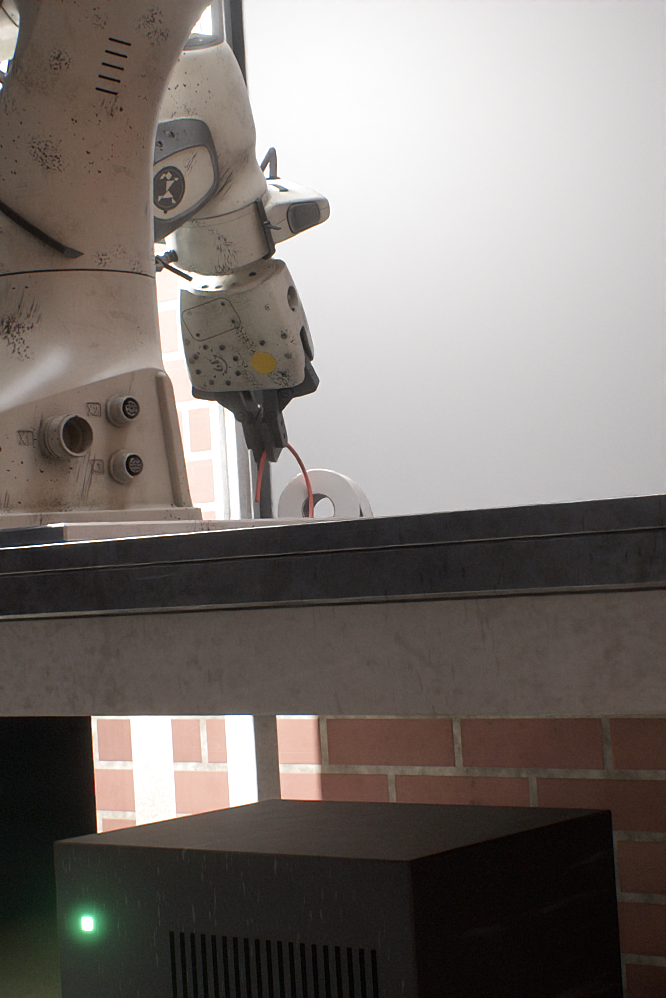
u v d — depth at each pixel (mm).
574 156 2122
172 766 2600
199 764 2569
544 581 713
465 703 748
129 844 1417
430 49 2241
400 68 2268
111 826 2672
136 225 1072
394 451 2277
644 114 2068
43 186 1044
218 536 811
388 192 2280
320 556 779
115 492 1031
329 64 2333
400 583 754
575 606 717
